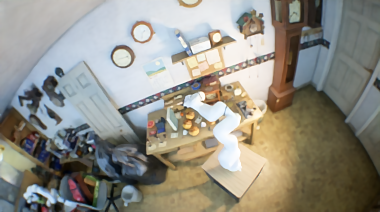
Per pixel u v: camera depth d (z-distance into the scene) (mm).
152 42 1342
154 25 1225
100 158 1574
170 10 1148
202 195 1651
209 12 1202
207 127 1515
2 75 355
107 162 1582
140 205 1771
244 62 1653
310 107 1839
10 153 1216
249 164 1077
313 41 1484
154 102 1894
